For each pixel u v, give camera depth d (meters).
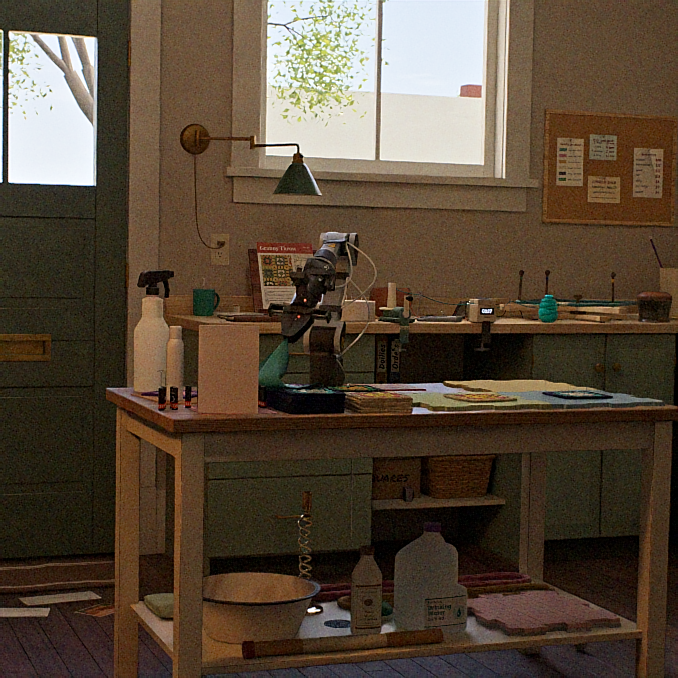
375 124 5.586
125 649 3.631
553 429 3.341
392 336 5.317
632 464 5.306
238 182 5.316
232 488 4.778
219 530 4.772
